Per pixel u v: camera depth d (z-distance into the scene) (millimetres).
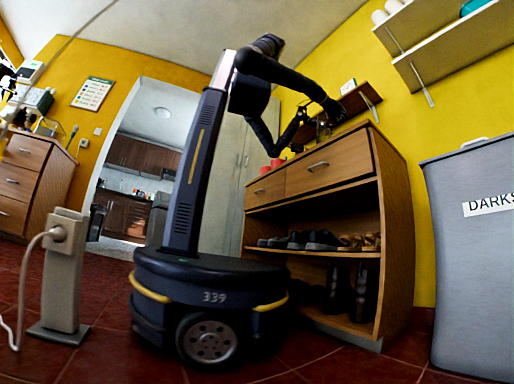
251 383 273
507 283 151
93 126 1365
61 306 237
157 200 2018
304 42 1598
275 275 424
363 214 887
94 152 1349
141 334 329
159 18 1321
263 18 1381
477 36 285
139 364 253
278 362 361
